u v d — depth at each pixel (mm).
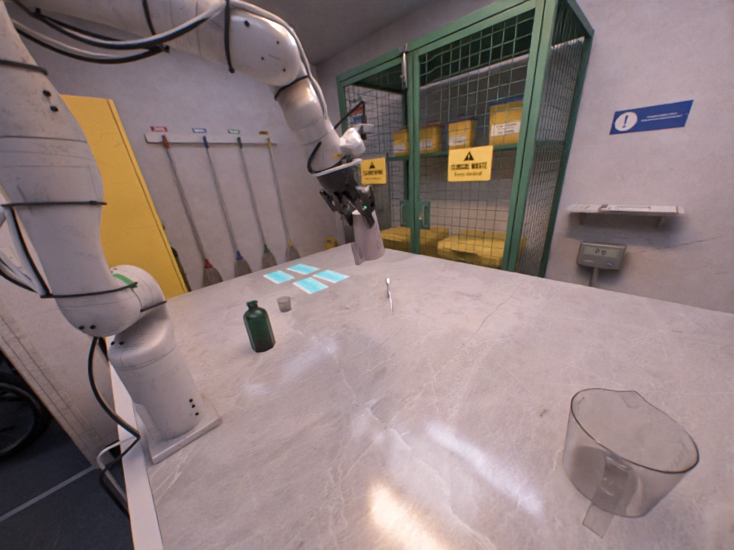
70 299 369
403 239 2070
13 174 308
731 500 376
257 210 2785
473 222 2295
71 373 1274
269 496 422
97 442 1391
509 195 2027
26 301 1124
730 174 1306
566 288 1007
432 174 2412
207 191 2510
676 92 1336
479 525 370
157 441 500
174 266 1524
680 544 338
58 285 362
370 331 832
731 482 395
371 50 2422
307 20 2076
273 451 491
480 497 400
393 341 776
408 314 912
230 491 433
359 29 2267
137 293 420
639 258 1636
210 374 699
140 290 427
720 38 1203
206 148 2356
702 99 1290
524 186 1258
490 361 670
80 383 1305
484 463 445
